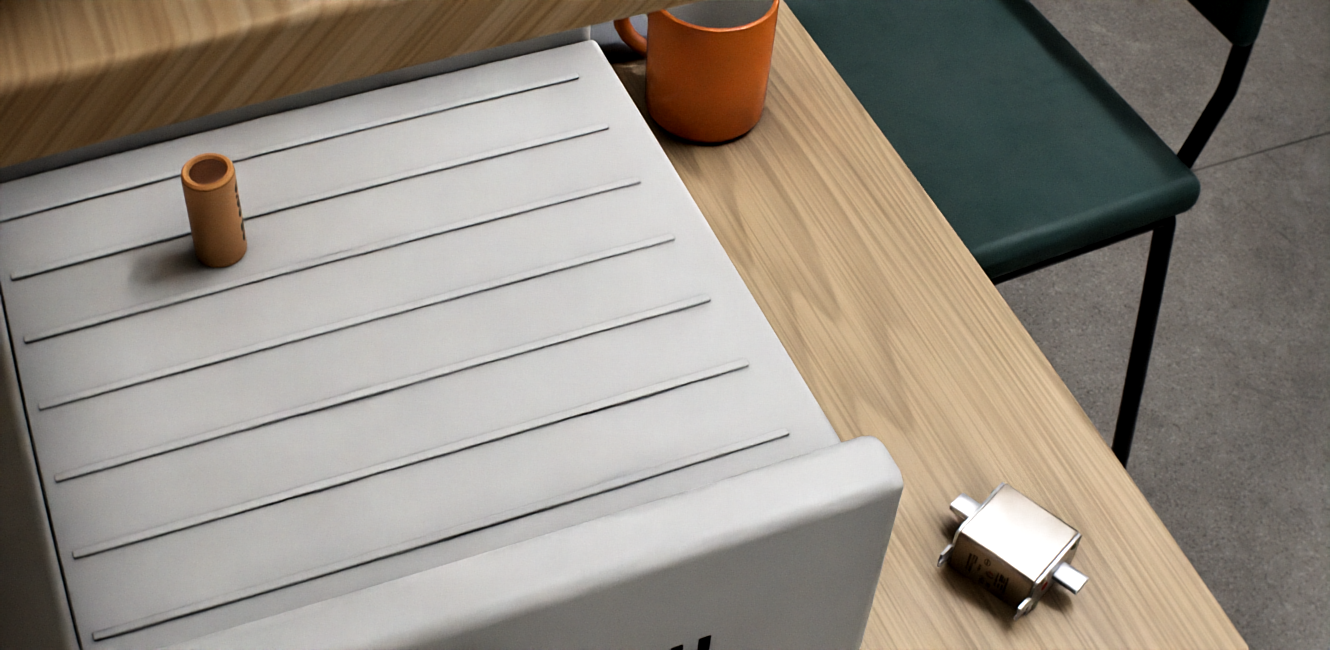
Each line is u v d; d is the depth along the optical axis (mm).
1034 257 1444
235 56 355
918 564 899
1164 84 2345
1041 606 884
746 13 1108
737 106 1085
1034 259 1447
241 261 772
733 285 778
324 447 705
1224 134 2282
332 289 764
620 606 646
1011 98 1551
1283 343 2029
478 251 784
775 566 671
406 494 692
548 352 746
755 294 1022
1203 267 2108
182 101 358
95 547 663
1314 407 1962
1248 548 1822
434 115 844
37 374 722
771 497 657
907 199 1083
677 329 758
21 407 678
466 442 709
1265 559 1813
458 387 730
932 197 1457
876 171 1099
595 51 883
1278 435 1931
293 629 606
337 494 690
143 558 663
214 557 666
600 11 387
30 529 629
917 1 1640
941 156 1493
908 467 941
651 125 1117
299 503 686
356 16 361
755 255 1043
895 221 1069
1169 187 1486
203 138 826
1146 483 1877
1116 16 2442
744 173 1091
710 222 1060
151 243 776
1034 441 958
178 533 672
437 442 710
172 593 653
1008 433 961
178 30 350
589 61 877
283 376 729
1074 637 872
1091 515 925
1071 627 876
